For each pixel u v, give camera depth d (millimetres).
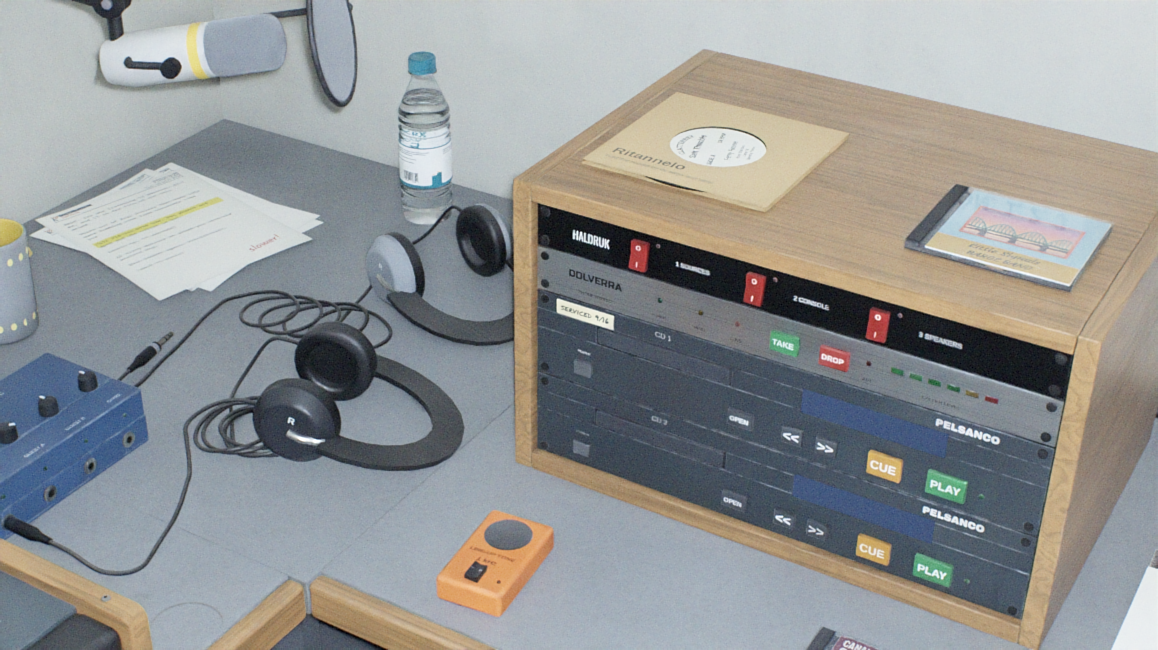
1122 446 1508
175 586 1468
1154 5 1616
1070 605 1459
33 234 2025
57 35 2046
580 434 1582
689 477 1534
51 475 1549
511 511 1568
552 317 1535
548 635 1420
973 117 1604
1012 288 1318
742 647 1409
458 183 2187
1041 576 1370
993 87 1741
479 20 2052
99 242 2006
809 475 1460
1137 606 1447
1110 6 1639
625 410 1539
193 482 1600
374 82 2186
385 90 2182
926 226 1385
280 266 1968
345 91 1540
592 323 1513
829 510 1466
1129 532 1549
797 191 1461
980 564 1407
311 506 1570
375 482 1604
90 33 2094
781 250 1368
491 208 1922
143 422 1643
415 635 1426
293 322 1859
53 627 1349
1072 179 1490
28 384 1631
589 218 1462
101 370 1769
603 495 1591
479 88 2099
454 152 2167
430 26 2096
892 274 1335
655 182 1473
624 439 1556
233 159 2219
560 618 1439
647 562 1505
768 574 1493
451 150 2039
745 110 1600
